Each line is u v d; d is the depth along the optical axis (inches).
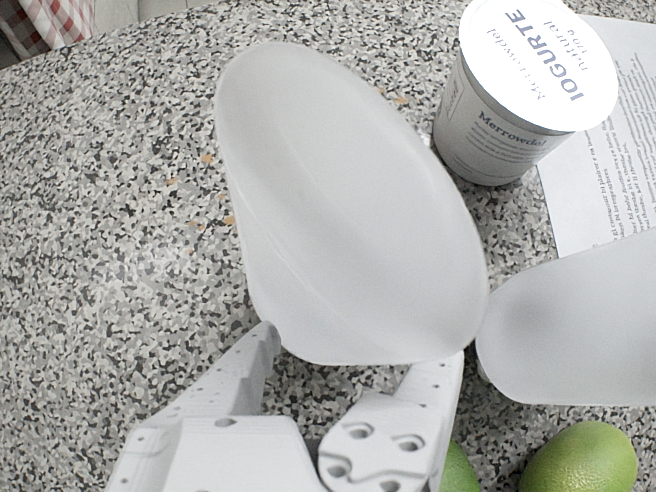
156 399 7.86
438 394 4.55
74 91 9.24
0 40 16.40
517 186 9.27
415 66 9.82
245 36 9.77
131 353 8.02
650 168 9.61
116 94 9.26
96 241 8.48
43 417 7.58
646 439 8.12
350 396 8.10
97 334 8.06
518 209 9.14
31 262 8.28
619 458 6.35
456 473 6.28
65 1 18.02
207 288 8.40
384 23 10.07
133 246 8.50
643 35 10.74
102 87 9.29
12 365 7.76
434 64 9.86
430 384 4.72
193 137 9.10
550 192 9.26
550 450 6.98
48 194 8.64
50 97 9.18
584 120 6.35
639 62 10.45
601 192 9.36
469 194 9.15
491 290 8.71
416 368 5.00
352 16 10.07
